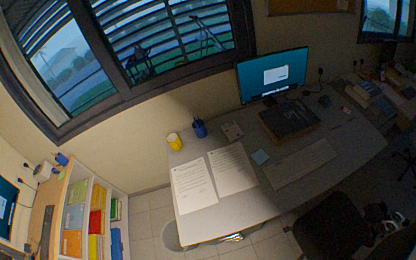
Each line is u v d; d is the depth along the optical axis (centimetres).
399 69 98.1
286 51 75.8
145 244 129.8
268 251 106.4
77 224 89.0
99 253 89.4
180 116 106.9
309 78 110.2
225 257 111.2
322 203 81.9
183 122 111.4
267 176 75.5
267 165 80.8
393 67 103.7
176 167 93.4
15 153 71.4
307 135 85.8
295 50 76.0
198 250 119.4
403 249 19.3
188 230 68.2
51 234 55.7
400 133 123.0
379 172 111.2
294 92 112.1
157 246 127.1
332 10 67.4
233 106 112.8
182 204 77.6
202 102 103.5
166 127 110.4
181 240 65.5
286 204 65.5
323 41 86.9
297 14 69.1
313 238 69.9
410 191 79.3
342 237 63.1
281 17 71.6
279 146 86.2
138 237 135.5
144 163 131.7
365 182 112.6
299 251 98.6
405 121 112.1
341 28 79.4
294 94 110.6
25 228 56.6
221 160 89.6
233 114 111.1
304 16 71.9
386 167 110.1
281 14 68.5
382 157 118.7
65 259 53.4
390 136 127.9
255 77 84.2
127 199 158.2
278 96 113.0
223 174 83.7
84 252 74.0
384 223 58.7
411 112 66.7
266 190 72.5
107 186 137.8
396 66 100.7
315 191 65.0
